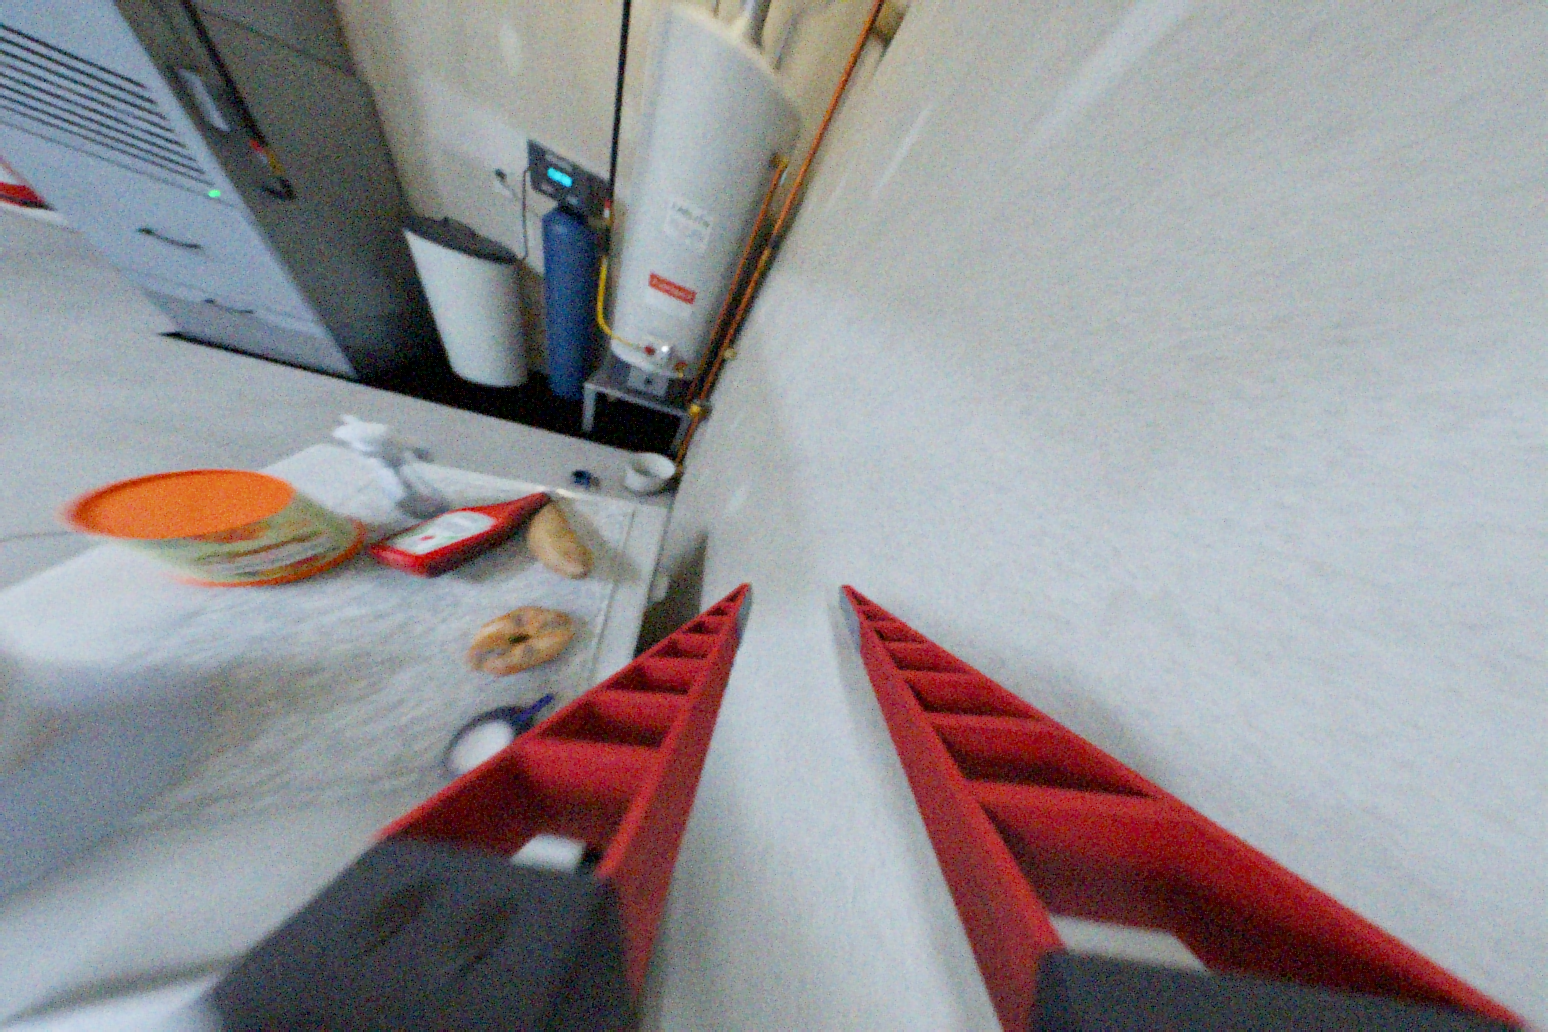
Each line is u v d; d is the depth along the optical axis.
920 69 0.473
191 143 0.822
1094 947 0.088
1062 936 0.093
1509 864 0.054
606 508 0.515
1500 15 0.081
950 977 0.112
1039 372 0.156
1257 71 0.120
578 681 0.329
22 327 1.035
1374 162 0.090
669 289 1.229
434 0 0.965
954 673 0.066
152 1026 0.152
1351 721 0.069
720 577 0.508
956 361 0.208
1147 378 0.119
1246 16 0.129
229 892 0.188
